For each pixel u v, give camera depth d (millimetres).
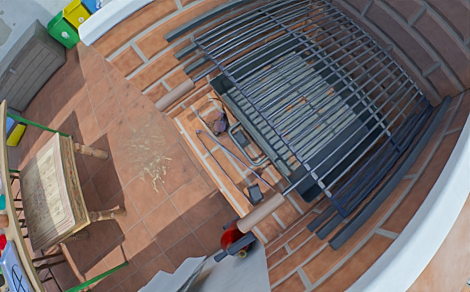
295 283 217
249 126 532
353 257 184
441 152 197
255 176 521
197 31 336
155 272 1074
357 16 368
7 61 829
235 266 588
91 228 1112
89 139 1254
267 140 525
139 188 1188
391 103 470
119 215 1068
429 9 209
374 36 371
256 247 646
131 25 226
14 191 1122
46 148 722
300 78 567
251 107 544
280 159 515
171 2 239
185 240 1129
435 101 331
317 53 338
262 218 275
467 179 139
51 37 1201
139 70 318
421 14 231
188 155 1239
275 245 418
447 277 169
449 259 175
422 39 268
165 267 1085
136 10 207
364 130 536
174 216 1158
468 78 222
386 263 131
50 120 1292
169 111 511
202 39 357
